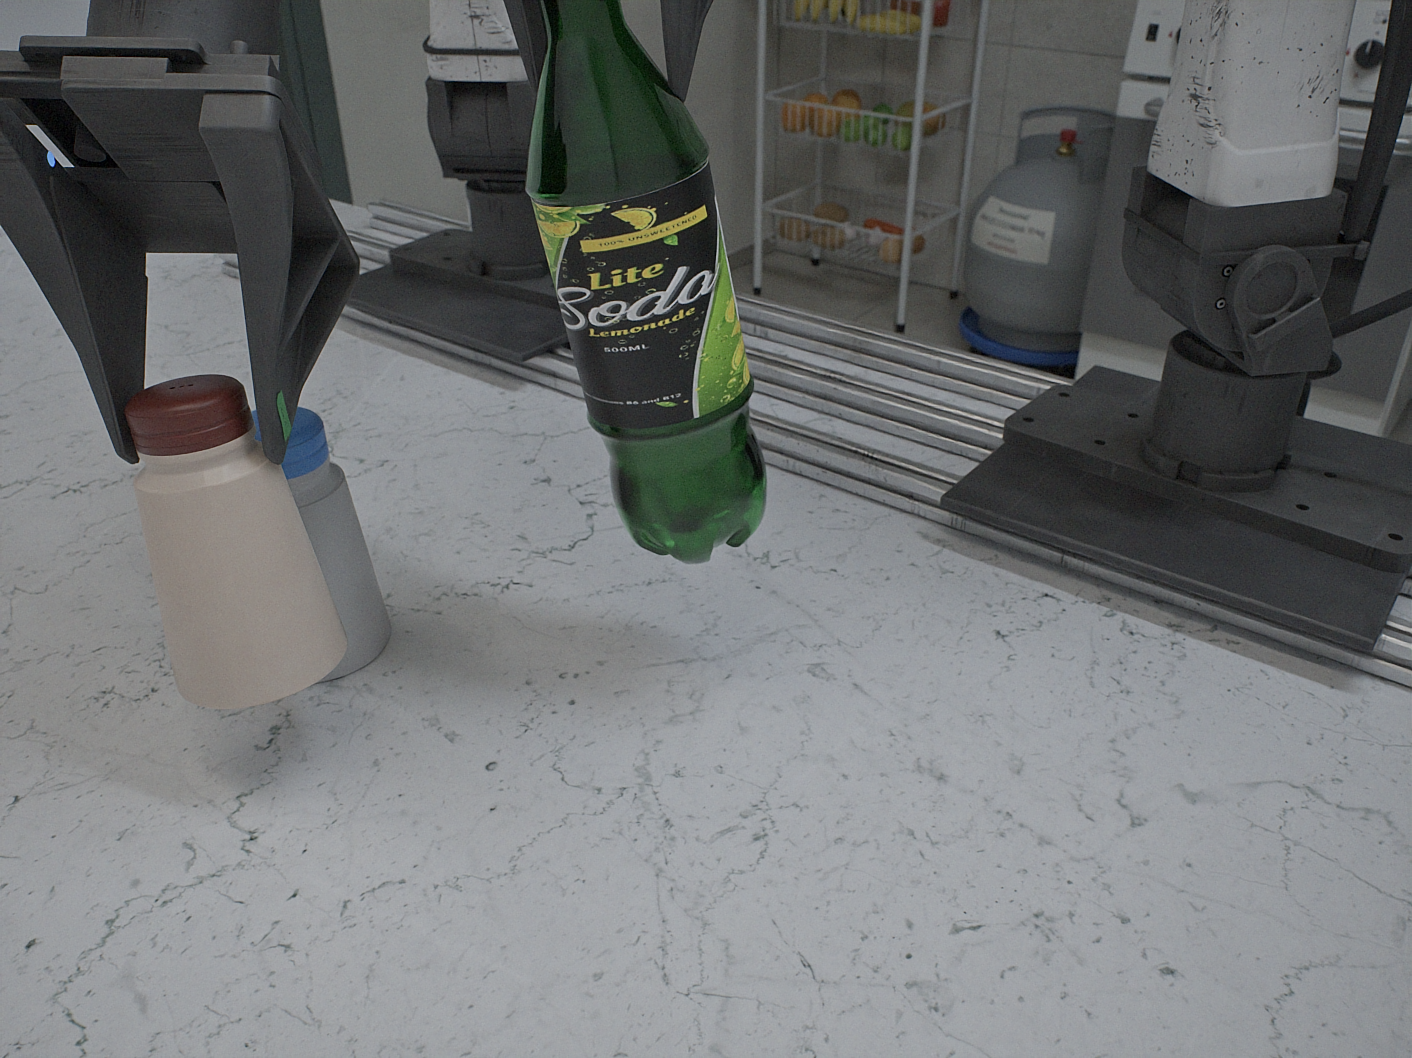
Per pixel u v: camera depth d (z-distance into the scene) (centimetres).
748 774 45.8
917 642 52.8
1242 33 46.3
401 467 66.7
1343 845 42.6
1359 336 188.4
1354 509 55.2
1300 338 51.8
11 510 62.9
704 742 47.3
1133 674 50.8
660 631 53.6
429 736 47.7
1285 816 43.8
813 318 80.1
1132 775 45.6
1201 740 47.3
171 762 46.5
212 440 39.3
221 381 40.3
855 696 49.7
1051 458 61.5
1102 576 56.6
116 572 57.9
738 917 40.0
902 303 278.1
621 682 50.5
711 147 296.4
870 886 41.1
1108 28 255.2
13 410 73.1
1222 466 56.3
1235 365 54.6
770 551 59.2
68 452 68.4
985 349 255.7
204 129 33.3
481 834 43.2
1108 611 54.7
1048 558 58.0
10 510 62.9
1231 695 49.6
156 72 33.6
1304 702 49.2
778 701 49.4
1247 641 52.7
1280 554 53.9
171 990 37.7
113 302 39.6
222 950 39.0
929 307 295.7
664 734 47.7
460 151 75.9
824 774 45.8
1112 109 261.8
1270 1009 36.9
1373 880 41.2
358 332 83.3
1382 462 61.1
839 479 64.0
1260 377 53.9
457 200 236.5
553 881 41.4
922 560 58.4
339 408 73.1
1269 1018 36.6
